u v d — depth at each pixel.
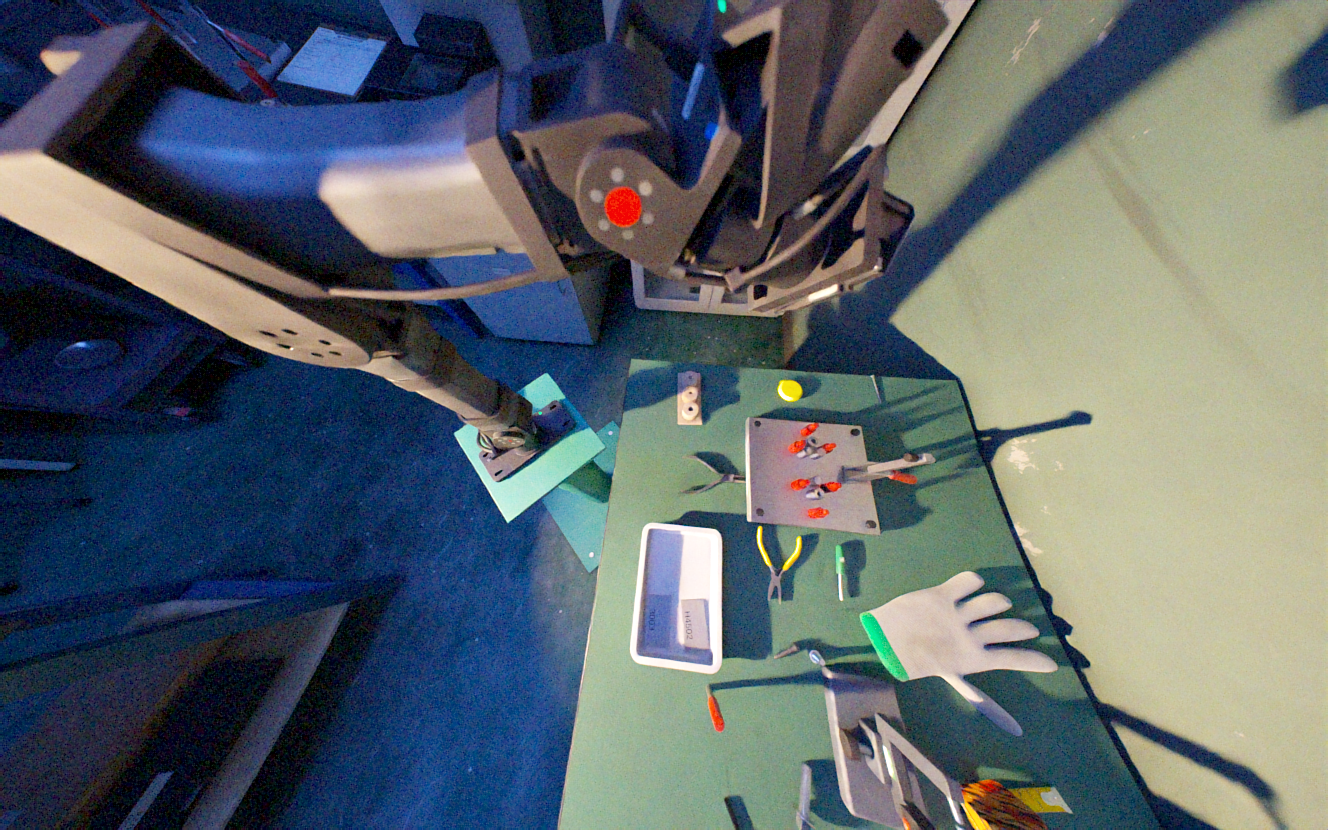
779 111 0.123
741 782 0.410
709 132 0.136
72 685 0.986
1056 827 0.407
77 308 1.675
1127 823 0.412
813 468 0.537
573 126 0.126
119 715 0.919
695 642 0.458
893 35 0.115
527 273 0.176
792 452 0.544
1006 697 0.443
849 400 0.609
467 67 0.865
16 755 0.909
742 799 0.406
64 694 0.981
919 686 0.444
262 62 1.006
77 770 0.890
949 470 0.554
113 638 0.687
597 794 0.409
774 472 0.536
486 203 0.151
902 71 0.126
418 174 0.142
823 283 0.223
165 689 0.930
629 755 0.420
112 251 0.157
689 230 0.162
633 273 1.434
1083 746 0.430
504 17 0.890
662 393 0.622
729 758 0.418
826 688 0.434
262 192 0.148
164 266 0.163
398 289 0.182
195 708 0.919
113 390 1.282
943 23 0.119
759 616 0.474
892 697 0.423
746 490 0.543
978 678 0.449
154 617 1.031
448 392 0.327
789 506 0.514
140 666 0.952
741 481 0.545
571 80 0.143
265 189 0.147
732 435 0.586
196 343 1.437
